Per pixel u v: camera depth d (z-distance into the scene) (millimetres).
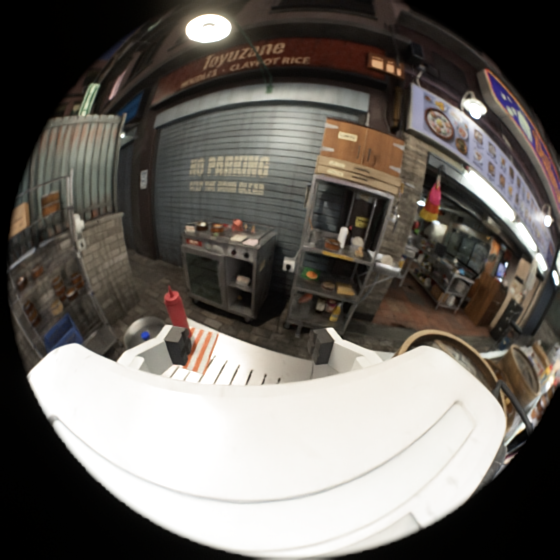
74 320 487
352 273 1721
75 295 442
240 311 1552
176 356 67
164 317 1400
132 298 1315
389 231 1484
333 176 1020
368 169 922
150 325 971
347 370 81
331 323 1584
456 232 3595
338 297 1376
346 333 1749
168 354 65
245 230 1545
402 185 918
